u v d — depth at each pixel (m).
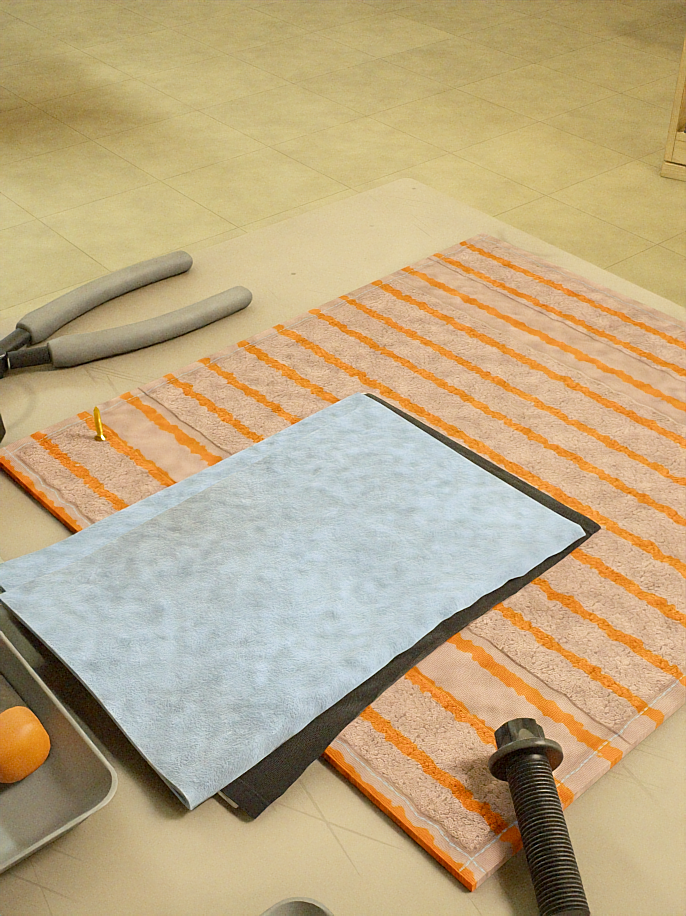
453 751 0.439
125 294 0.724
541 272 0.735
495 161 2.738
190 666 0.461
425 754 0.438
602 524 0.542
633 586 0.509
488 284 0.723
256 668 0.459
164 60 3.303
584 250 2.382
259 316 0.702
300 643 0.469
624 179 2.655
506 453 0.586
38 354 0.647
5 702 0.426
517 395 0.627
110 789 0.407
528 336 0.674
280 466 0.562
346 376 0.642
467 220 0.804
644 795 0.428
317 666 0.457
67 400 0.632
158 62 3.290
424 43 3.413
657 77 3.178
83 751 0.424
